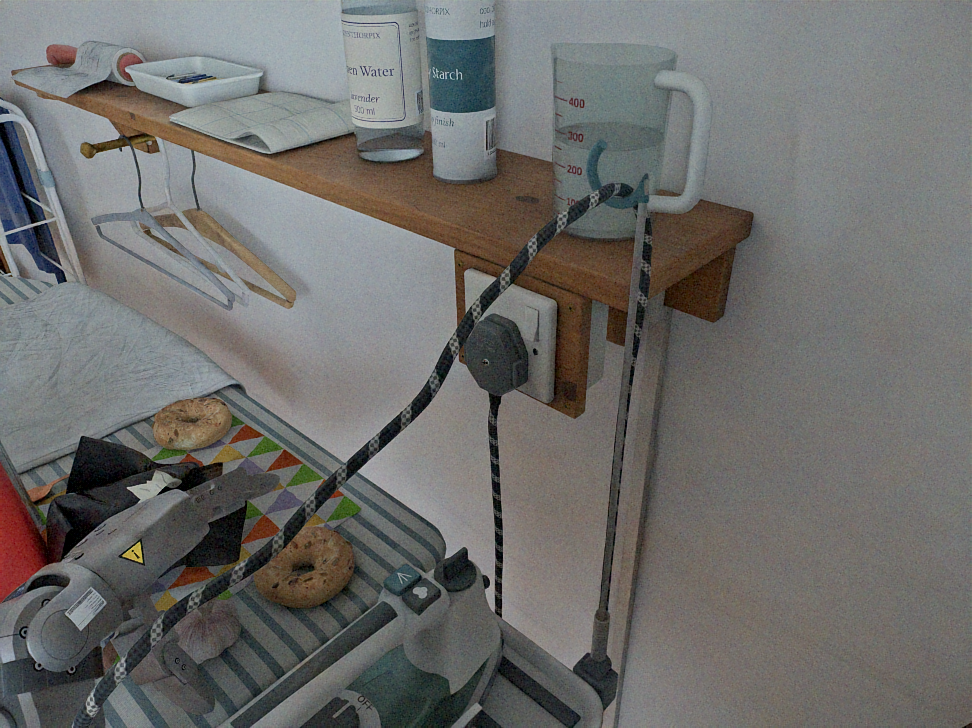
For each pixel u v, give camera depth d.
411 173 0.664
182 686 0.473
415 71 0.657
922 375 0.535
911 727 0.667
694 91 0.449
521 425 0.881
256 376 1.369
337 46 0.833
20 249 2.200
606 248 0.516
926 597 0.604
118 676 0.321
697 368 0.670
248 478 0.552
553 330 0.526
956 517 0.560
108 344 1.047
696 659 0.834
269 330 1.252
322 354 1.155
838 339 0.567
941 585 0.591
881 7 0.461
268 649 0.622
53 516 0.655
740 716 0.822
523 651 0.629
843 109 0.499
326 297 1.076
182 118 0.811
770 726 0.795
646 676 0.912
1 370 0.997
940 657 0.618
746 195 0.571
